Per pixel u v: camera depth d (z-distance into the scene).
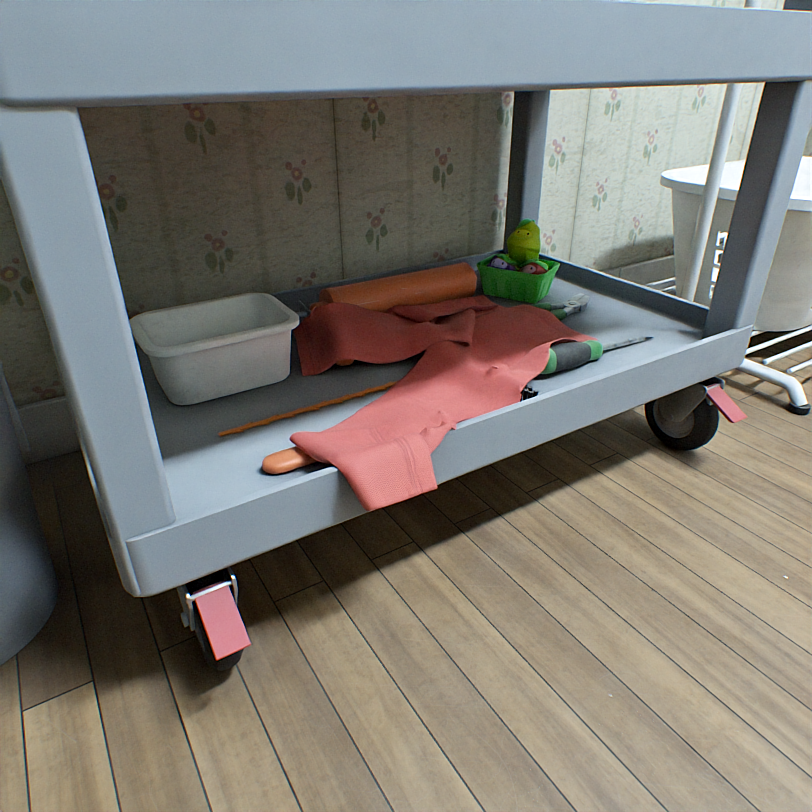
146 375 0.736
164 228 0.831
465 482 0.808
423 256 1.074
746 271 0.738
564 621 0.606
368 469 0.511
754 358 1.138
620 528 0.726
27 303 0.781
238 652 0.523
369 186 0.965
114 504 0.421
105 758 0.489
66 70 0.308
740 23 0.547
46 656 0.574
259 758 0.489
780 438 0.897
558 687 0.542
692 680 0.547
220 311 0.749
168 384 0.652
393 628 0.600
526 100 0.963
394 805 0.457
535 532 0.721
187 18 0.326
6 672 0.560
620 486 0.798
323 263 0.977
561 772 0.477
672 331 0.844
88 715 0.522
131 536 0.438
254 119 0.835
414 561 0.681
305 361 0.760
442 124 0.989
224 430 0.624
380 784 0.470
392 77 0.399
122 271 0.825
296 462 0.556
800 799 0.459
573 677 0.551
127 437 0.406
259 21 0.345
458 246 1.105
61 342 0.361
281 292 0.909
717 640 0.585
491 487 0.798
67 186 0.331
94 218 0.344
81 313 0.360
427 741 0.500
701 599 0.630
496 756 0.489
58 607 0.626
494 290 0.971
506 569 0.669
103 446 0.400
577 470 0.830
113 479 0.413
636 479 0.811
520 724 0.512
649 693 0.536
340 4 0.364
